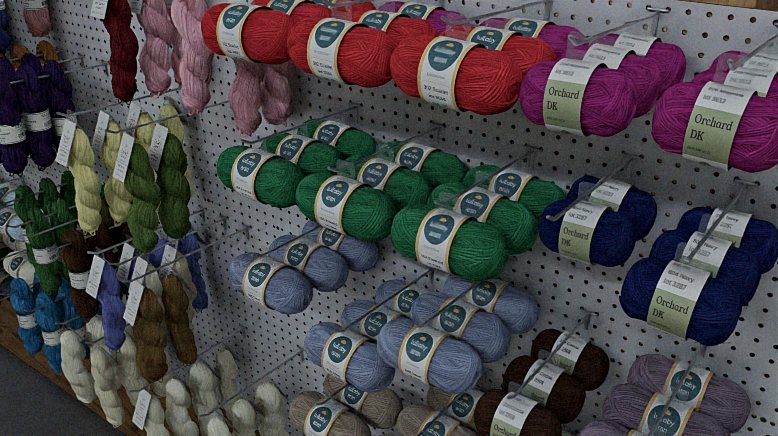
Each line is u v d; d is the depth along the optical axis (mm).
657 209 1020
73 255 1642
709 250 822
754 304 986
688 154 689
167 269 1569
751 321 998
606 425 918
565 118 747
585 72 733
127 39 1300
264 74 1269
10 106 1556
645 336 1109
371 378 1120
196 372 1697
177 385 1646
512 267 1216
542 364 1030
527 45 867
